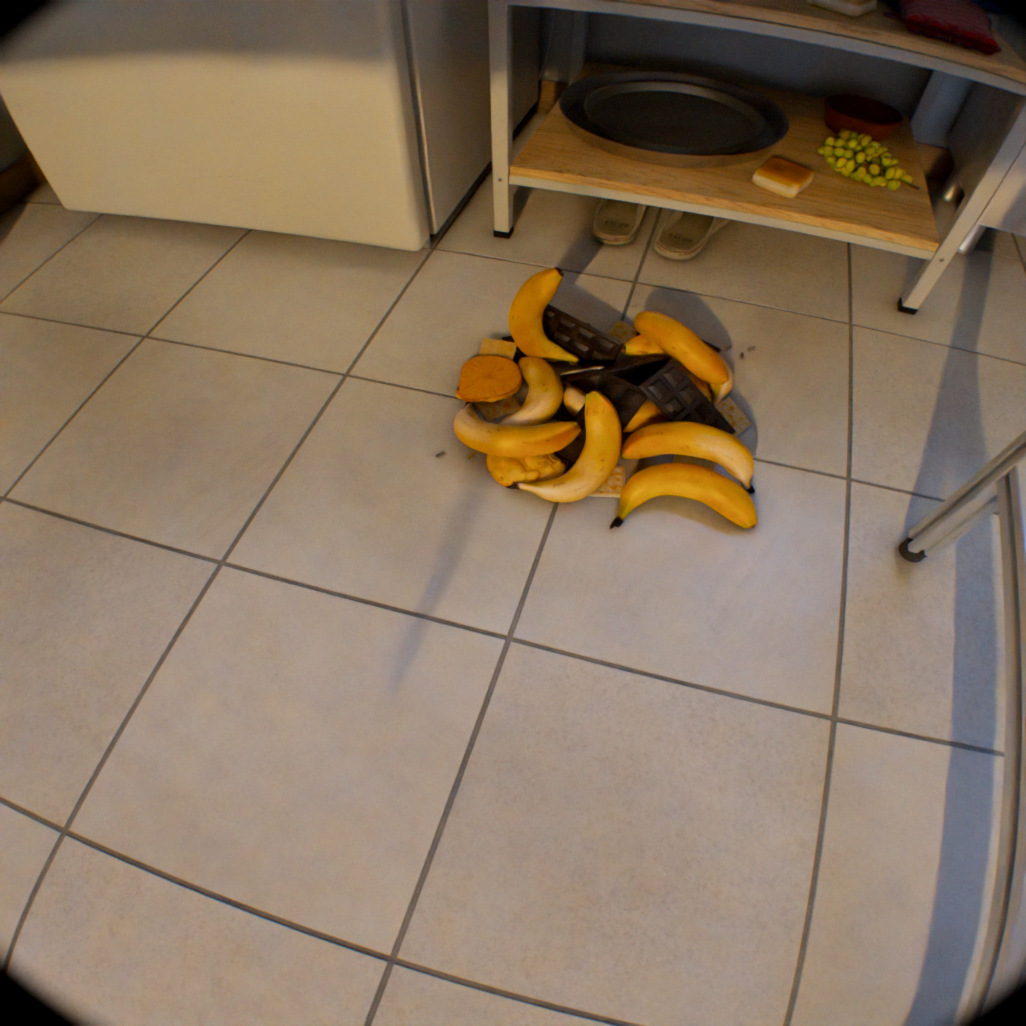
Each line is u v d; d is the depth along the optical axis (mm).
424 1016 465
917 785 569
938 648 648
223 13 664
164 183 935
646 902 517
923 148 1160
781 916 508
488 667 636
